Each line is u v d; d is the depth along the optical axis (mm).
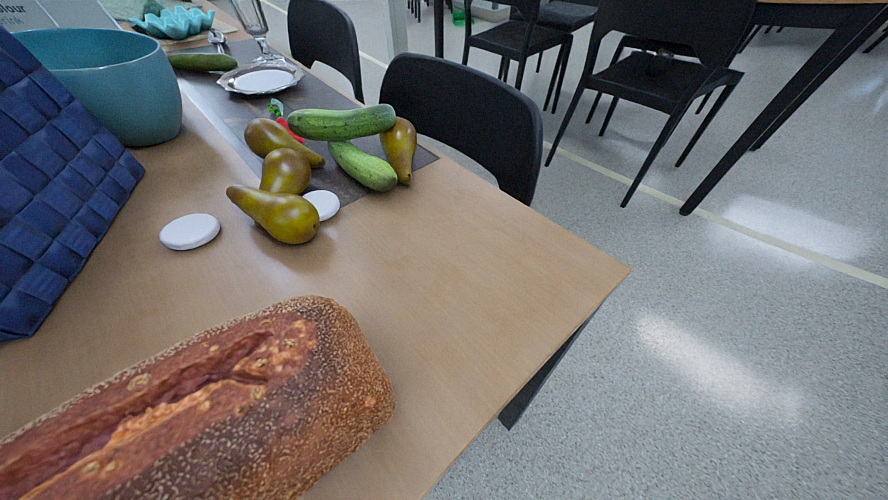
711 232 1407
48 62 529
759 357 1049
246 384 197
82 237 385
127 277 371
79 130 418
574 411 940
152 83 491
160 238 392
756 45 2729
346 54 953
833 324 1124
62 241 365
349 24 850
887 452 903
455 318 326
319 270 372
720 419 933
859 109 1996
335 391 205
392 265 375
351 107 654
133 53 563
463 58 1935
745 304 1172
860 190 1550
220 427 177
